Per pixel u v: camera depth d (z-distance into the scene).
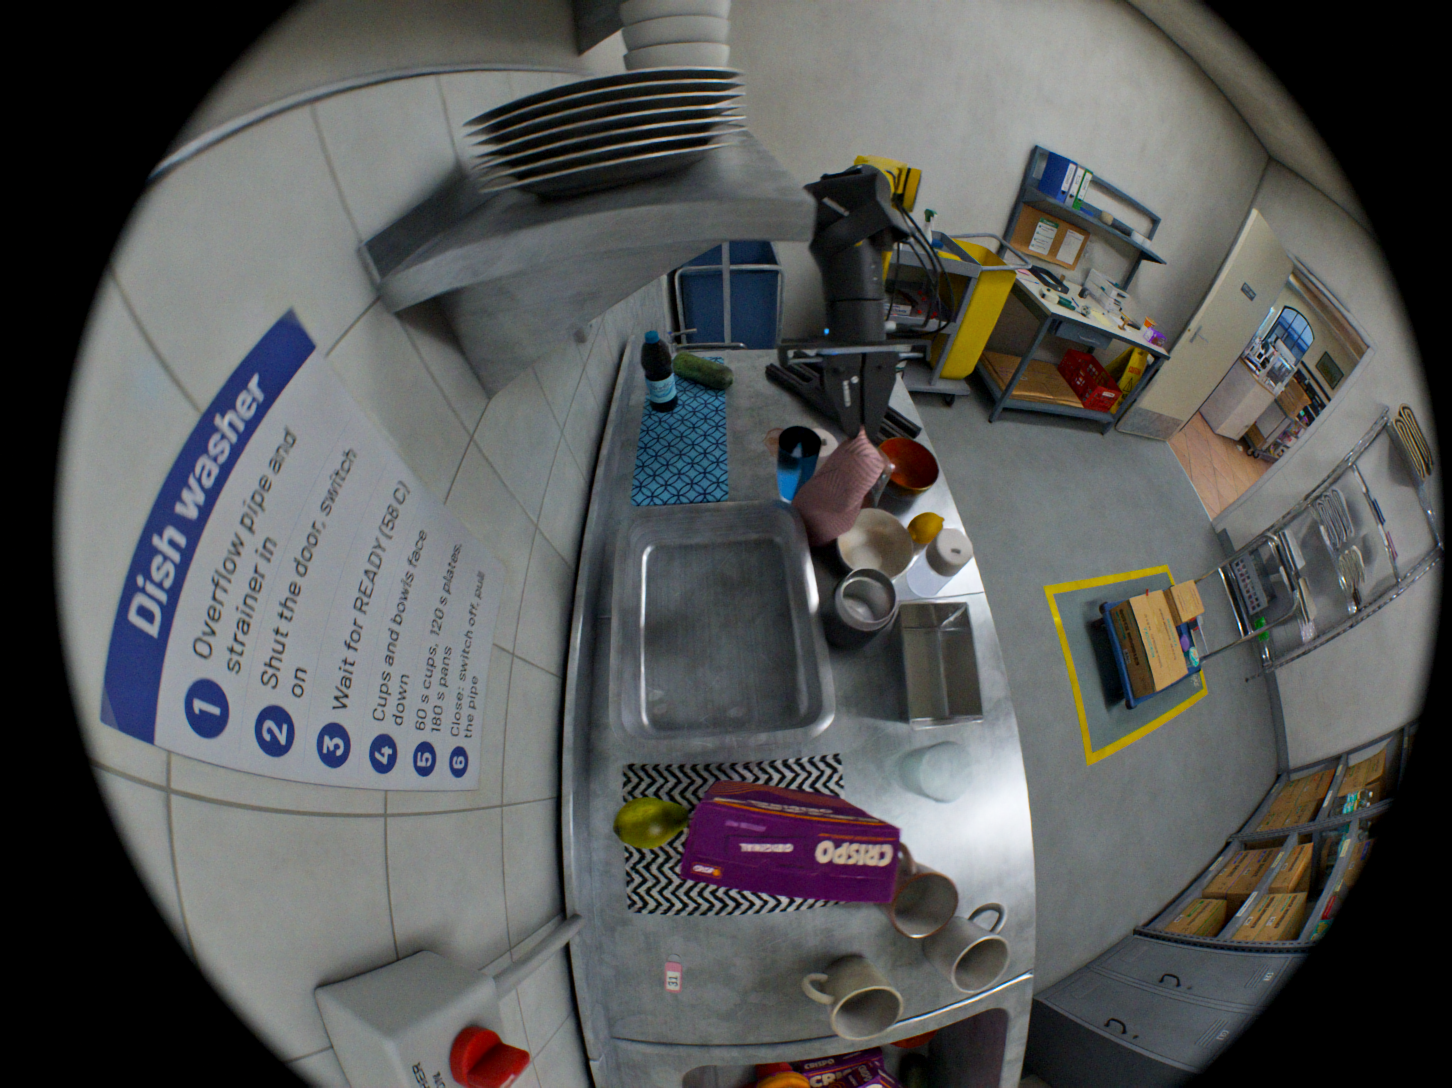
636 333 0.919
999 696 0.481
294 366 0.104
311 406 0.121
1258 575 1.242
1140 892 0.728
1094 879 0.835
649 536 0.581
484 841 0.229
